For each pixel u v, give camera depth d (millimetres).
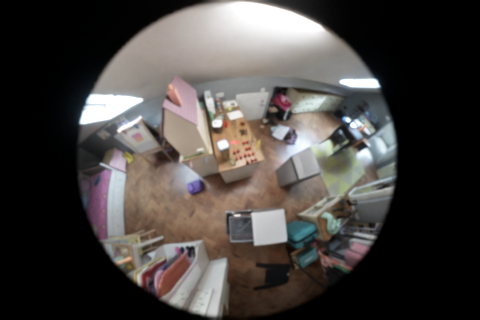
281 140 2112
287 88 2183
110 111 888
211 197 1596
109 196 1116
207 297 442
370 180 1631
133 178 1675
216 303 381
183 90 703
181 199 1560
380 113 1356
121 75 363
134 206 1421
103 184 1060
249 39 453
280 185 1617
